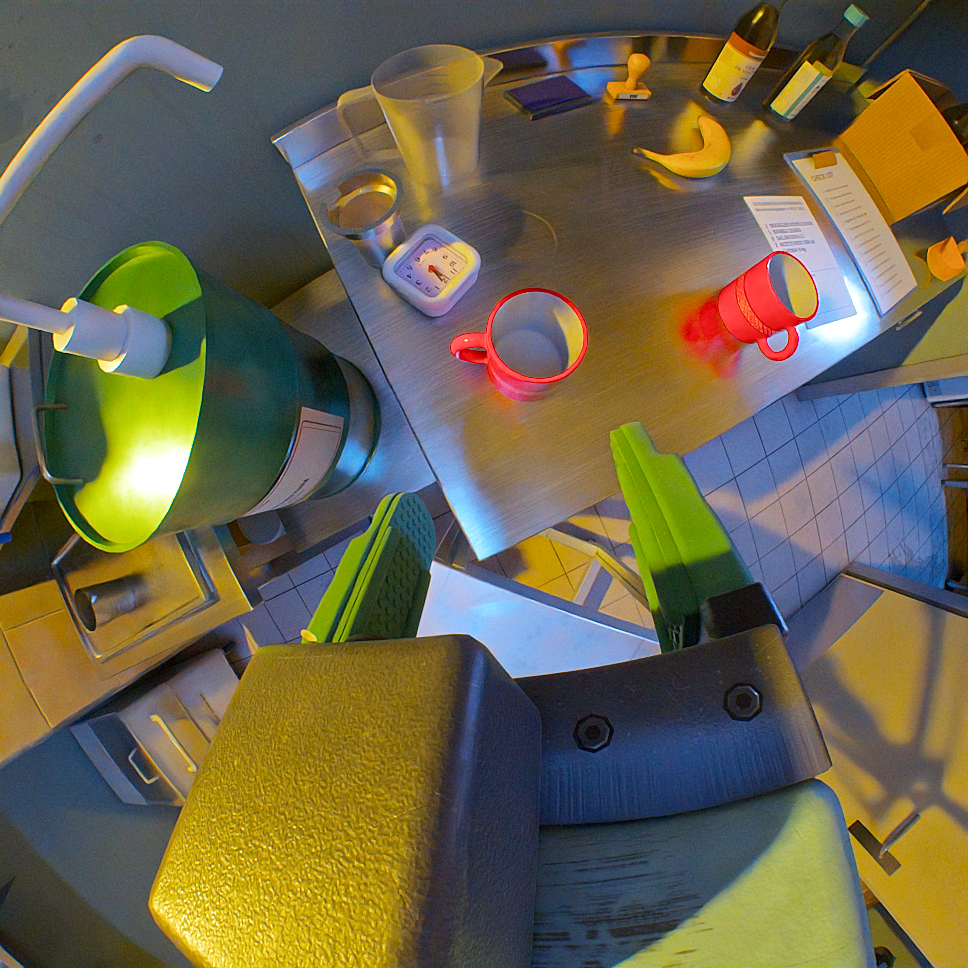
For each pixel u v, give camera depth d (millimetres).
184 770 714
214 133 233
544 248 341
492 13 213
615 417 354
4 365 214
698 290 339
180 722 817
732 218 328
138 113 148
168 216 298
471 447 359
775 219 323
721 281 337
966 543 1198
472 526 365
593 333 348
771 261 263
